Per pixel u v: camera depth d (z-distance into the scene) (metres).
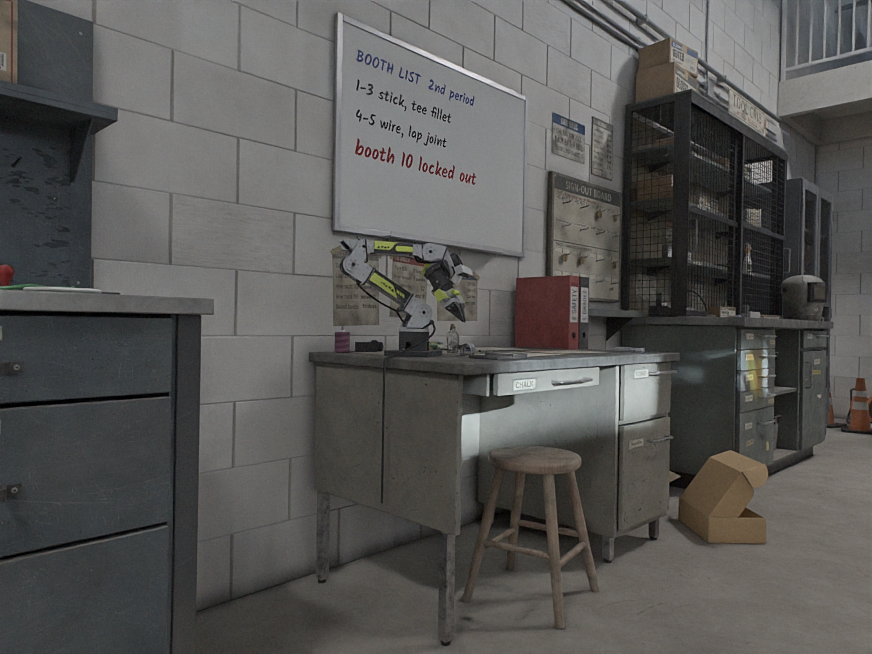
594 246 3.400
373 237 2.346
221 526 1.936
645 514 2.413
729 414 3.237
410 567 2.248
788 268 4.543
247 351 1.989
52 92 1.578
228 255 1.940
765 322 3.390
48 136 1.572
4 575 0.962
